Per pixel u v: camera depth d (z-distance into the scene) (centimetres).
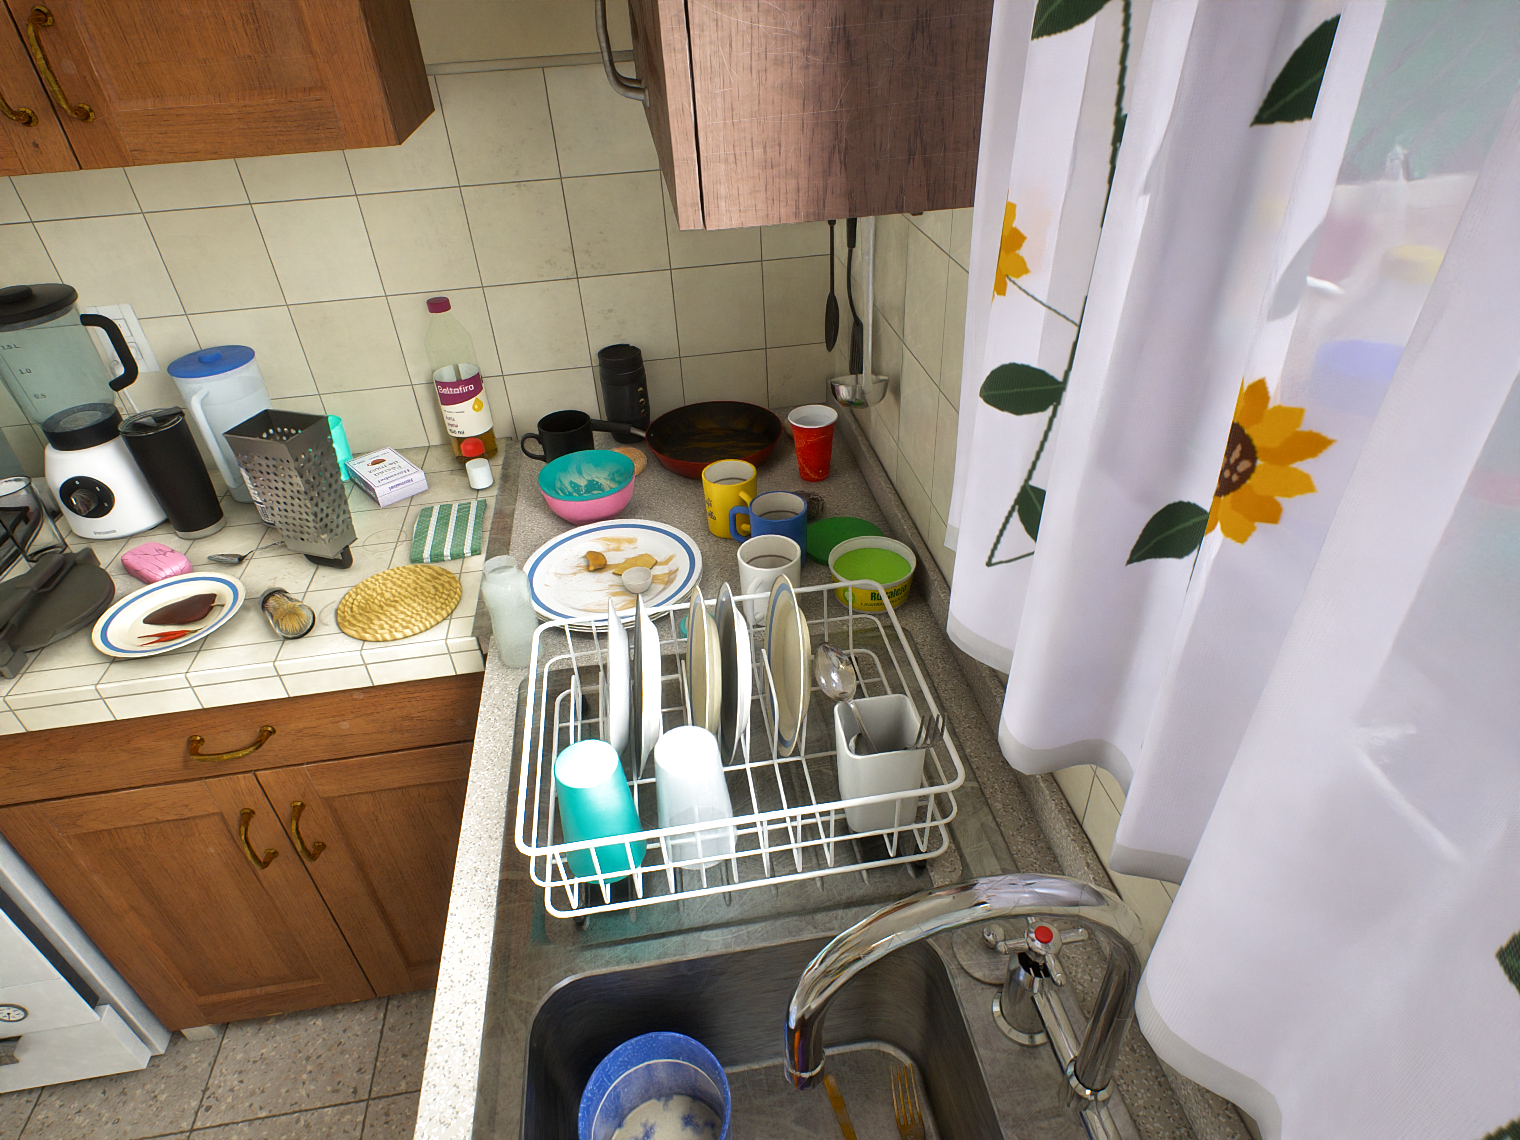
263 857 139.5
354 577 131.4
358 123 108.1
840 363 163.5
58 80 101.3
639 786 96.8
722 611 97.2
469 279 150.0
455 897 86.0
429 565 131.1
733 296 158.4
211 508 141.5
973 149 67.5
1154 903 71.6
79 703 115.0
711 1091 82.7
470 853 90.1
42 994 141.4
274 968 155.6
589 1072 85.0
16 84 101.0
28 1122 157.1
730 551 132.3
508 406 163.8
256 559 136.7
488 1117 69.3
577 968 79.2
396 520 144.2
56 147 104.9
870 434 147.3
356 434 162.5
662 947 80.4
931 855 84.5
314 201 139.9
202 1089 160.3
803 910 83.4
